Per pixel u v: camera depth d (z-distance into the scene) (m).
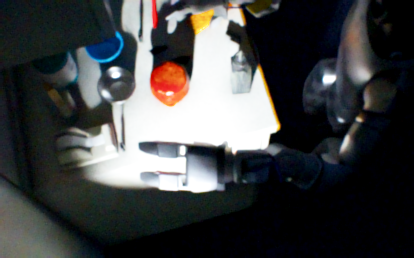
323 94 1.620
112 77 1.362
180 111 1.336
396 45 1.102
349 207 2.143
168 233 2.119
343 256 2.084
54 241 1.431
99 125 1.335
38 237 1.303
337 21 2.411
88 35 0.768
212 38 1.397
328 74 1.566
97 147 1.293
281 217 2.143
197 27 1.393
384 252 2.081
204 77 1.363
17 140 1.279
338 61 1.326
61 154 1.233
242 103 1.335
